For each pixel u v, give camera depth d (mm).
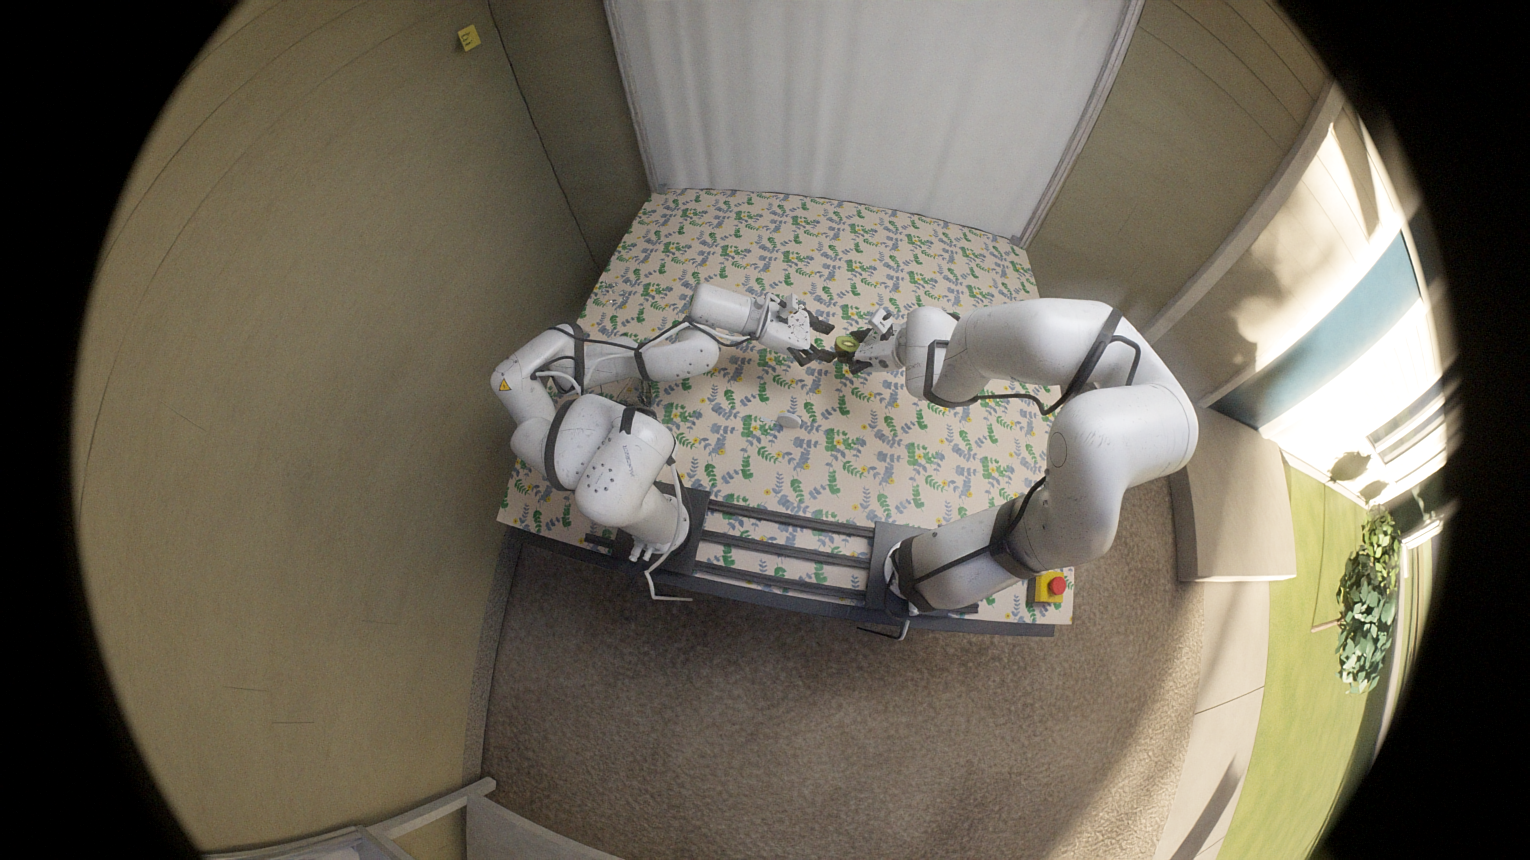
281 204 328
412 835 663
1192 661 1146
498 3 543
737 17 668
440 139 696
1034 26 469
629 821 1124
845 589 751
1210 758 862
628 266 1126
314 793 361
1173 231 825
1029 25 473
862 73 776
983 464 855
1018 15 461
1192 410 210
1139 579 1363
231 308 288
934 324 521
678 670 1369
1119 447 206
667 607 1459
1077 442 224
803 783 1187
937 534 397
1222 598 1233
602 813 1133
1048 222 1069
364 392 726
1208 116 381
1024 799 1059
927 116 850
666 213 1222
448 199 825
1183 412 210
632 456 529
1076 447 225
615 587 1491
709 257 1122
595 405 577
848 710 1291
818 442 889
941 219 1184
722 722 1291
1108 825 896
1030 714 1211
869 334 761
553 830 1082
